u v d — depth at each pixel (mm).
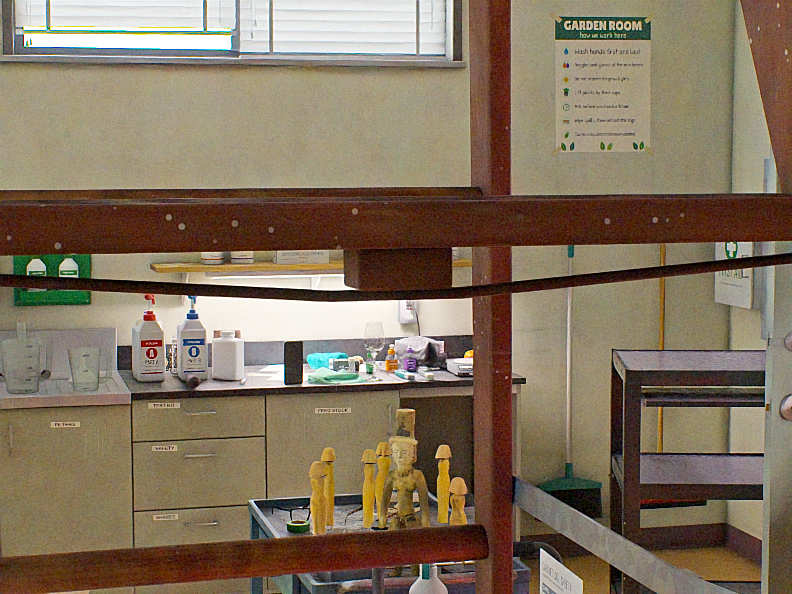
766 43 813
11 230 622
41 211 625
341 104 6561
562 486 6881
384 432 6062
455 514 3514
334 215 659
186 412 5865
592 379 6949
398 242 668
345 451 6031
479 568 1372
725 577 6622
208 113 6428
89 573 1247
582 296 6903
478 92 1234
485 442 1317
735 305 6744
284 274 6336
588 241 692
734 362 5430
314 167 6556
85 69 6291
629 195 763
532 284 725
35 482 5750
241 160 6478
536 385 6886
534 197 729
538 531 6949
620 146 6884
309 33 6555
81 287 668
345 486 6043
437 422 6760
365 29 6624
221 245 646
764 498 4835
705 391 5368
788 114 799
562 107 6801
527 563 6857
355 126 6584
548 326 6876
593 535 1168
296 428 5975
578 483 6898
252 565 1284
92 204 633
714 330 7074
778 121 809
